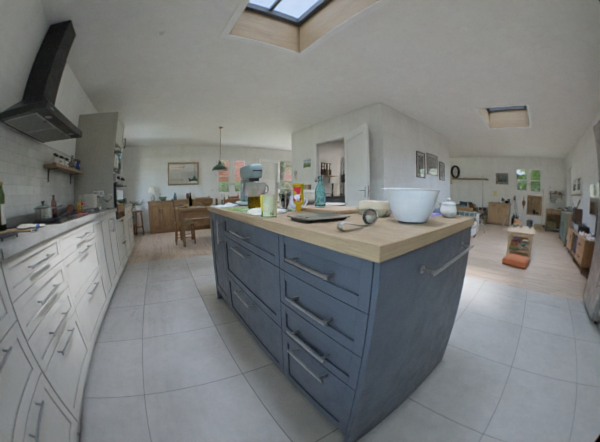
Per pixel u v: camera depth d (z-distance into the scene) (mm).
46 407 211
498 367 811
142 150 5393
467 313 1521
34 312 405
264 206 1003
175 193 5965
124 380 829
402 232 615
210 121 4165
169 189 5986
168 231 5674
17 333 249
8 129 493
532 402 420
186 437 596
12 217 656
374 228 695
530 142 3501
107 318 1405
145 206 5629
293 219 942
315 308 733
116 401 656
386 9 1177
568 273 1544
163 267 2883
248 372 1120
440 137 4666
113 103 2407
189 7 1090
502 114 3148
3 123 421
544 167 4436
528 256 2385
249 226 1154
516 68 1296
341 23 1444
